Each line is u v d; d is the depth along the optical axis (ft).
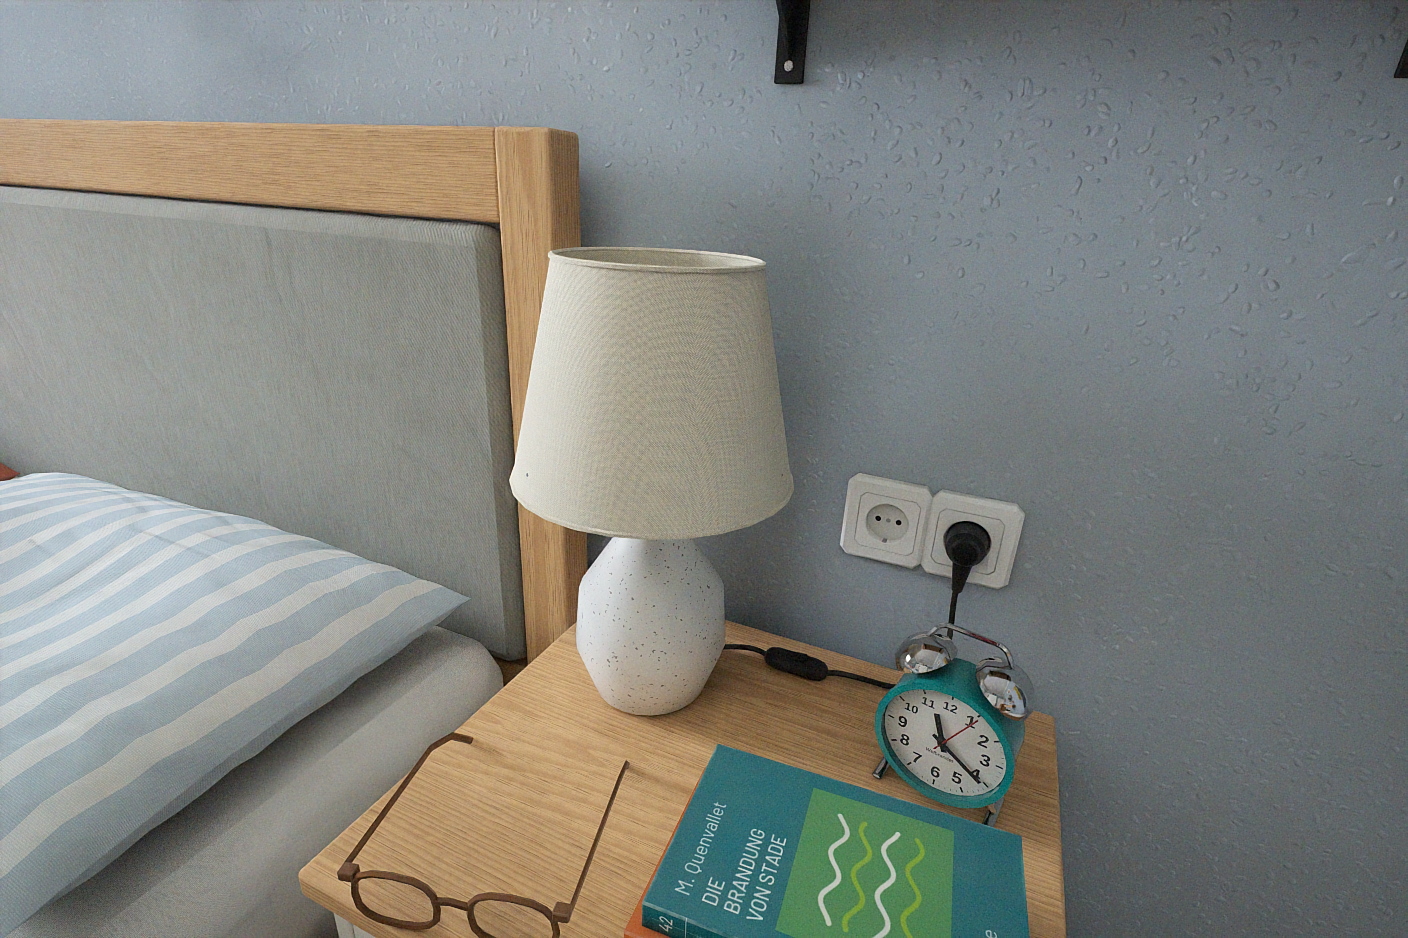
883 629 2.212
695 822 1.312
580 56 1.998
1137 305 1.644
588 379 1.409
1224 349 1.602
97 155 2.670
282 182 2.321
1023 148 1.633
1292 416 1.592
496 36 2.084
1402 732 1.711
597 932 1.328
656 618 1.723
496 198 2.002
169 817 1.610
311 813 1.817
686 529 1.453
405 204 2.141
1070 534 1.879
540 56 2.048
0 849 1.370
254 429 2.778
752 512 1.532
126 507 2.461
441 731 2.199
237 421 2.807
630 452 1.413
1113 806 2.090
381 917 1.318
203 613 1.957
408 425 2.408
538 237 1.970
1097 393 1.740
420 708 2.180
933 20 1.622
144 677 1.735
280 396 2.642
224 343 2.675
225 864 1.653
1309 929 1.969
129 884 1.568
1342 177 1.425
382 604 2.200
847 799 1.379
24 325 3.241
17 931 1.460
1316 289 1.500
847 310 1.926
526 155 1.900
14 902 1.318
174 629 1.891
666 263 1.816
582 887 1.412
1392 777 1.754
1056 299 1.708
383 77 2.295
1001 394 1.833
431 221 2.147
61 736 1.562
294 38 2.391
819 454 2.103
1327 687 1.747
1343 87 1.381
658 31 1.886
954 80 1.645
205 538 2.255
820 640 2.324
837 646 2.304
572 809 1.589
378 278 2.240
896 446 1.996
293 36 2.390
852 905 1.172
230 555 2.189
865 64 1.710
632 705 1.843
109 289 2.868
